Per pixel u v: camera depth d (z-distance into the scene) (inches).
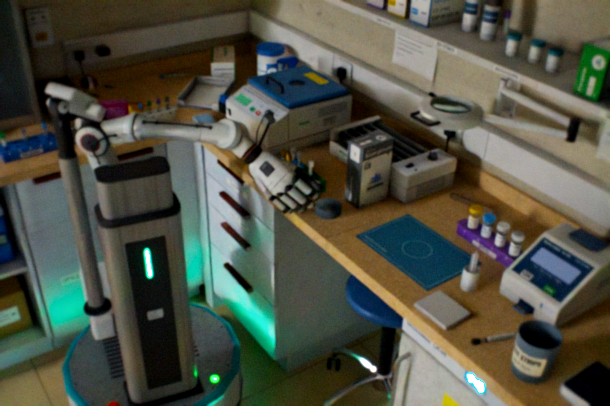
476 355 61.64
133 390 85.52
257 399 101.82
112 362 93.67
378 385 99.16
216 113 103.98
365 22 97.19
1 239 96.22
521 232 71.53
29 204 92.40
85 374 91.67
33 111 99.07
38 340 105.03
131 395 86.52
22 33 92.17
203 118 100.81
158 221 73.13
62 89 68.38
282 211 75.90
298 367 107.50
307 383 104.70
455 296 68.59
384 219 80.18
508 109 79.06
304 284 98.47
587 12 67.46
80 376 91.34
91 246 78.41
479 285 70.13
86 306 83.88
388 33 93.76
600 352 62.14
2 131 97.78
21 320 105.39
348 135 89.80
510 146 78.88
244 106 94.04
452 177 85.32
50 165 90.21
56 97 68.75
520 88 77.17
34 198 92.40
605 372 57.92
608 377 57.43
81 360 93.84
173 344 83.33
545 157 75.84
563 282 64.09
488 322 65.40
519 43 67.74
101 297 82.80
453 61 85.07
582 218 75.72
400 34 91.48
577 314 65.62
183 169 104.34
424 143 93.16
